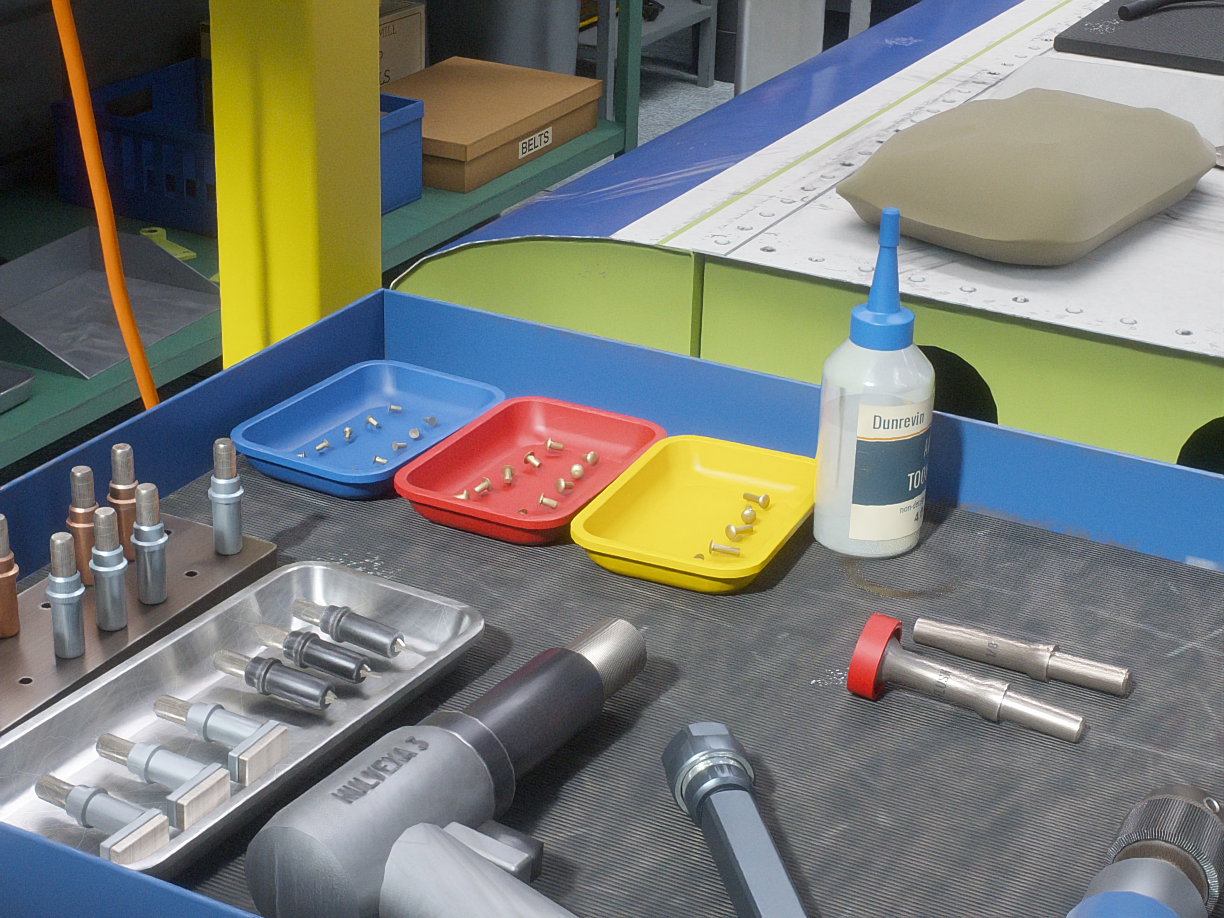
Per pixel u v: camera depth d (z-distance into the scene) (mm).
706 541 963
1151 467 956
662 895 737
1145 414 1042
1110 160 1131
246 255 1160
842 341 1103
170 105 3403
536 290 1169
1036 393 1064
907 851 763
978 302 1058
